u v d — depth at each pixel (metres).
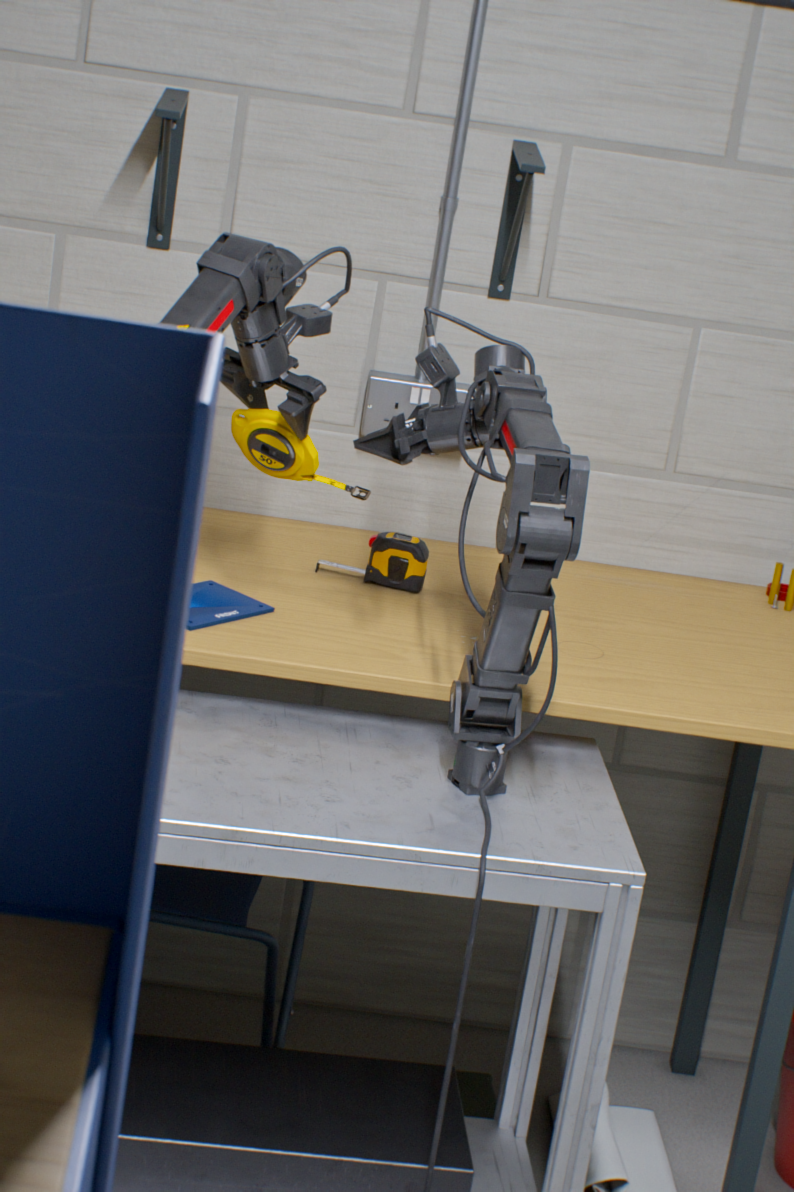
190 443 0.305
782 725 3.328
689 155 3.682
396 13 3.617
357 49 3.632
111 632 0.347
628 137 3.672
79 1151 0.301
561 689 3.331
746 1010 4.098
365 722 3.316
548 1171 3.149
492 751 3.130
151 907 3.522
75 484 0.340
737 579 3.877
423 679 3.290
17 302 3.742
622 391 3.787
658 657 3.503
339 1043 3.984
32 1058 0.319
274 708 3.314
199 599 3.428
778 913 4.045
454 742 3.297
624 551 3.862
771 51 3.637
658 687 3.392
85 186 3.690
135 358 0.335
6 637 0.347
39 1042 0.323
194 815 2.968
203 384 0.311
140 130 3.666
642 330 3.759
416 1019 4.093
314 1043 3.972
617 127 3.668
